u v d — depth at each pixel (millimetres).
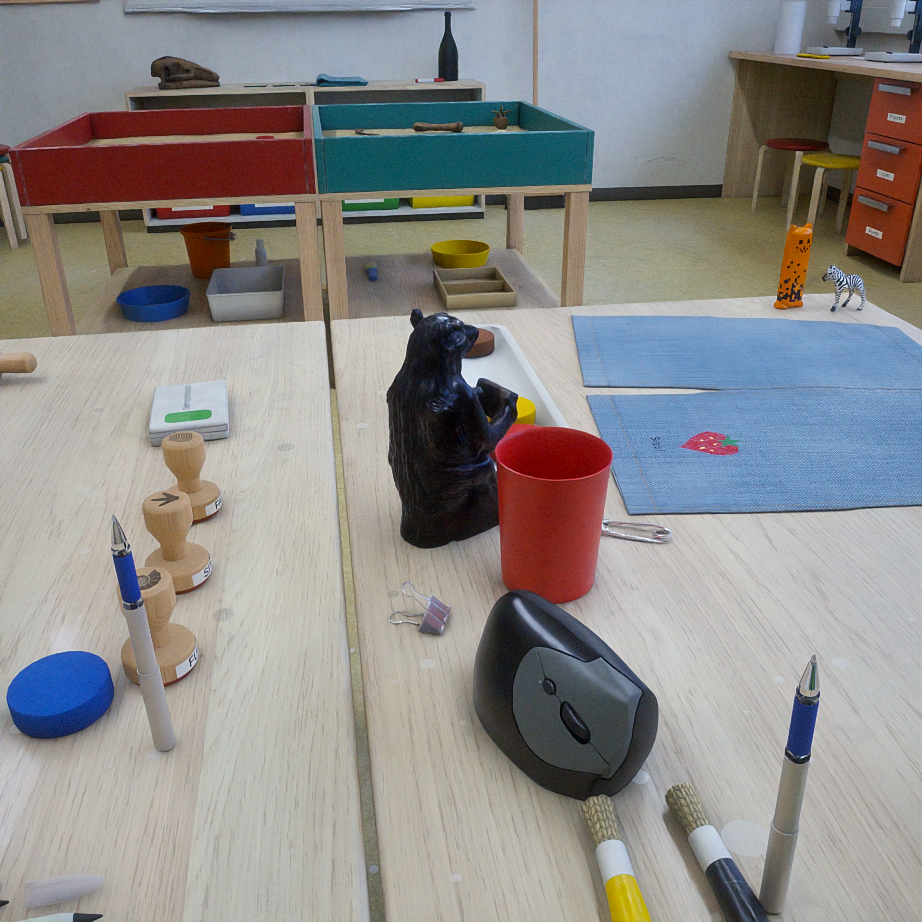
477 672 471
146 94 3776
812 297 1151
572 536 540
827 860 394
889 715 475
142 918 370
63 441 779
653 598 571
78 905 375
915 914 369
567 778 421
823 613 555
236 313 2365
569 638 436
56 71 3974
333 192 2162
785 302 1101
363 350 979
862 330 1027
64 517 663
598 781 414
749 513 665
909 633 537
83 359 960
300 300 2540
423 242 3875
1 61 3917
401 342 1001
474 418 585
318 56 4129
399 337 1016
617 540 633
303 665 514
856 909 372
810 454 744
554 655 433
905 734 462
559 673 427
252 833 409
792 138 4342
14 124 4044
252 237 3980
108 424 810
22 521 658
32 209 2064
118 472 727
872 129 3378
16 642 532
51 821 414
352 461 743
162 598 480
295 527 650
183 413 788
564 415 823
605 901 377
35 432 796
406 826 413
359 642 540
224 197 2128
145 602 475
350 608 1539
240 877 388
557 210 4463
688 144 4607
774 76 4490
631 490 691
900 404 837
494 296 2458
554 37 4260
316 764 447
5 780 436
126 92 3773
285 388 884
